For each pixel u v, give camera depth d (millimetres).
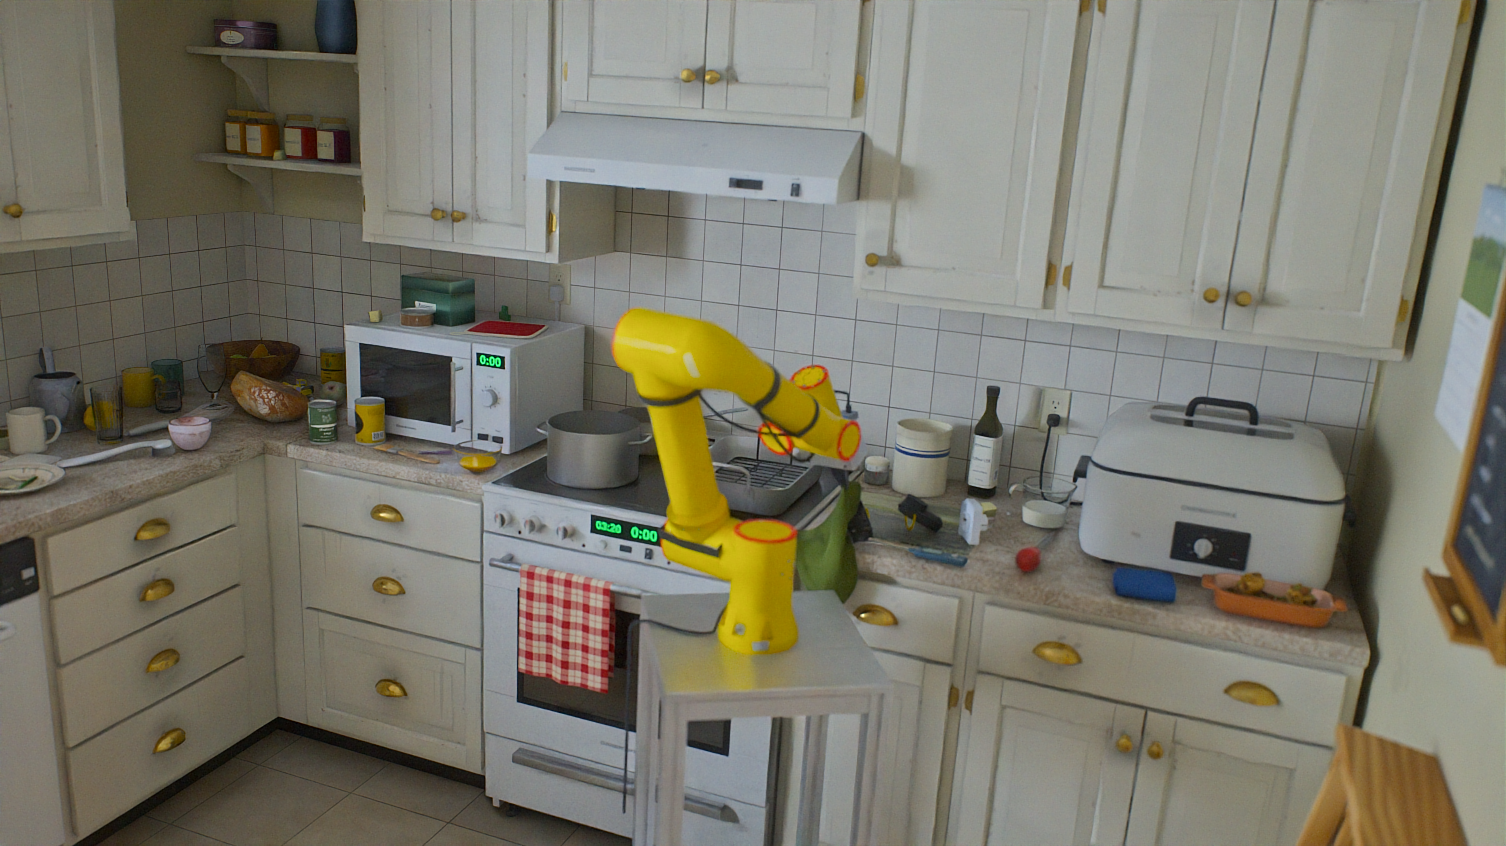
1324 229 2340
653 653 2172
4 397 3044
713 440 3232
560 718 2882
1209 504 2402
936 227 2614
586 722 2856
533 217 2969
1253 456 2383
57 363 3173
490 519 2827
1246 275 2408
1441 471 1960
